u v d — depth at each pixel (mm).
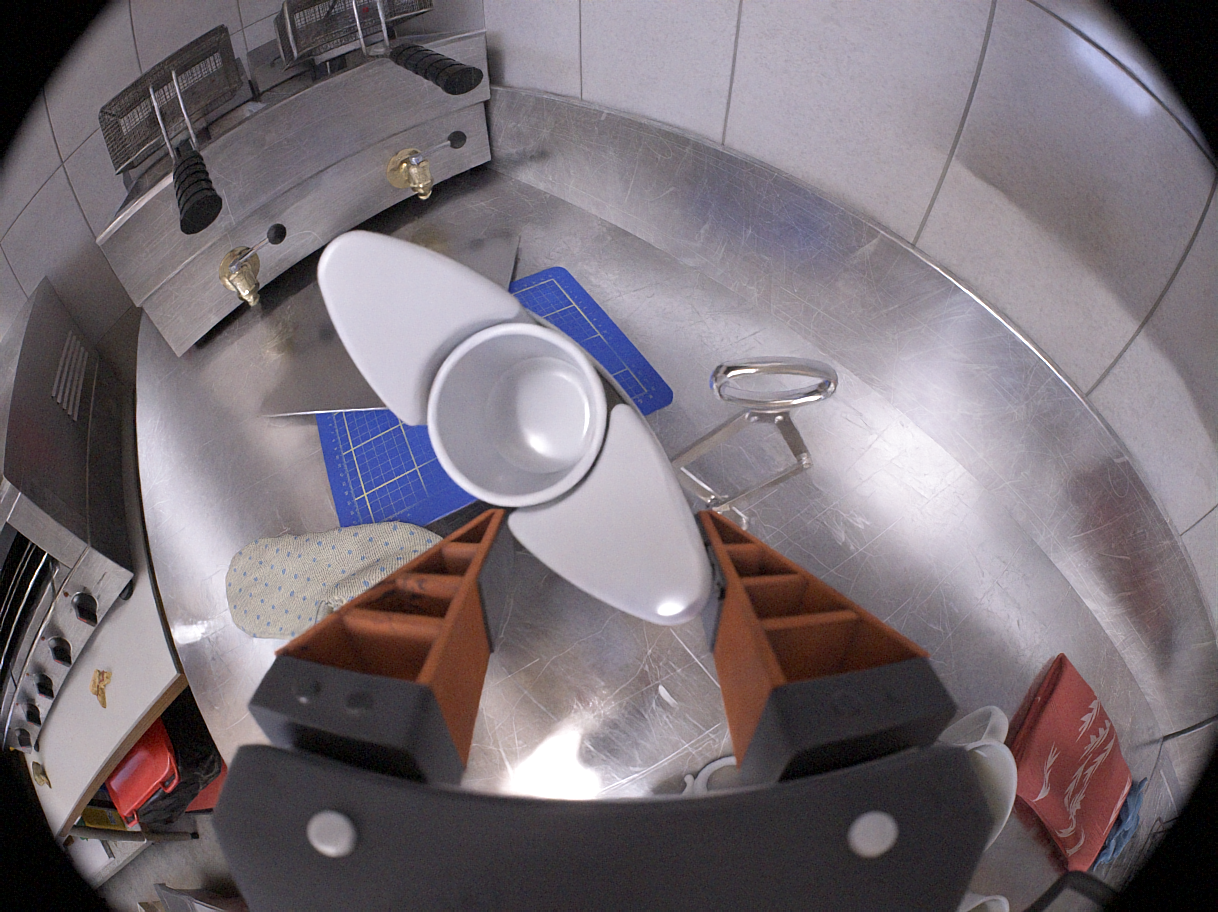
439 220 563
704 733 267
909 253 297
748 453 376
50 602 236
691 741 264
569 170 531
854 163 308
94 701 279
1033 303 249
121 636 352
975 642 283
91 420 408
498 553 103
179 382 427
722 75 330
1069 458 257
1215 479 110
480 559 93
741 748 68
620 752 261
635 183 472
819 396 180
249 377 424
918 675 56
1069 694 217
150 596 394
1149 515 185
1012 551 323
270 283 516
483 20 446
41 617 216
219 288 422
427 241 536
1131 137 80
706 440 206
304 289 500
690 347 435
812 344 443
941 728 50
